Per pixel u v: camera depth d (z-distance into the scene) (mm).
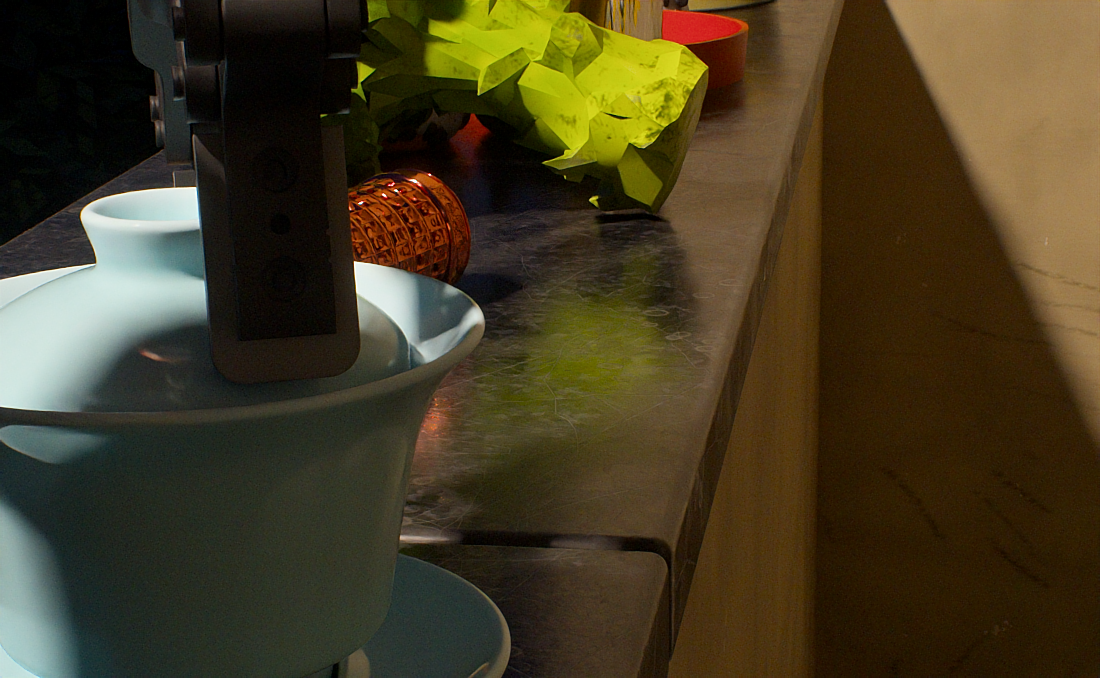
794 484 1445
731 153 894
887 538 1841
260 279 336
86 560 350
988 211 1760
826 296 1796
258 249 336
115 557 349
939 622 1853
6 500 351
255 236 336
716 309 666
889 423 1816
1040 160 1744
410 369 379
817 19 1262
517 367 611
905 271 1782
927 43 1733
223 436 335
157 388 344
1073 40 1717
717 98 1017
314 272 337
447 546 482
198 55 319
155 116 447
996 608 1843
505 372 607
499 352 626
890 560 1846
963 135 1747
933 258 1776
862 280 1789
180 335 352
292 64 324
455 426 562
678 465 531
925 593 1849
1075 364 1781
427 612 414
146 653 356
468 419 568
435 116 900
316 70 327
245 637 358
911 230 1773
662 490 515
